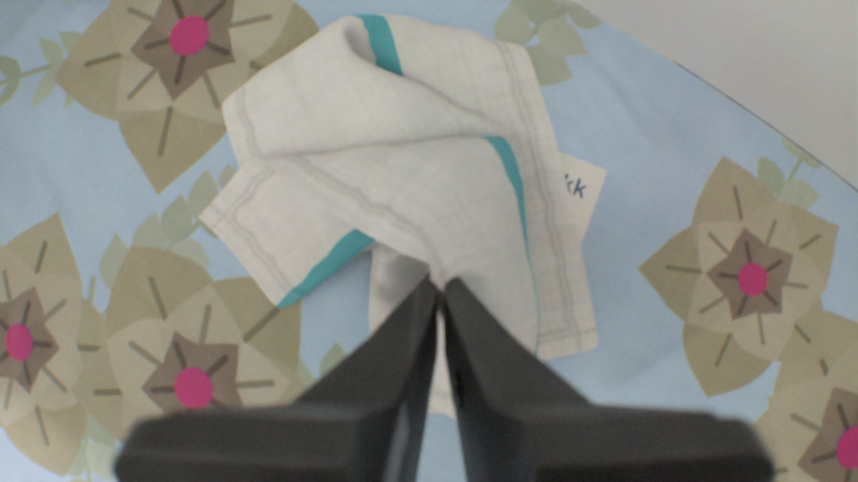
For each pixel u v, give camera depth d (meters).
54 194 0.187
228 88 0.186
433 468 0.171
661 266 0.173
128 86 0.189
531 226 0.174
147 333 0.180
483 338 0.090
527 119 0.177
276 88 0.174
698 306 0.171
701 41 0.158
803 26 0.123
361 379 0.078
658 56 0.179
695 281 0.172
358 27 0.163
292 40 0.186
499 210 0.134
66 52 0.192
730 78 0.166
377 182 0.146
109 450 0.177
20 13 0.195
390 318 0.098
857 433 0.164
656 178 0.176
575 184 0.176
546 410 0.060
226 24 0.188
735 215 0.173
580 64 0.180
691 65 0.174
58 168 0.188
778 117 0.167
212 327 0.179
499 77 0.177
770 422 0.166
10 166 0.189
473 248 0.120
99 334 0.181
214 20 0.189
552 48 0.181
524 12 0.183
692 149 0.176
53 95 0.190
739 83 0.165
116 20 0.192
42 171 0.188
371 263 0.178
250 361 0.178
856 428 0.164
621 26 0.178
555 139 0.176
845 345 0.167
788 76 0.145
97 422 0.178
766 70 0.150
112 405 0.179
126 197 0.185
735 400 0.168
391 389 0.075
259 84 0.177
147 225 0.183
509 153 0.151
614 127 0.178
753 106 0.171
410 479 0.090
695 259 0.173
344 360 0.083
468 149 0.141
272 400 0.176
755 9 0.130
